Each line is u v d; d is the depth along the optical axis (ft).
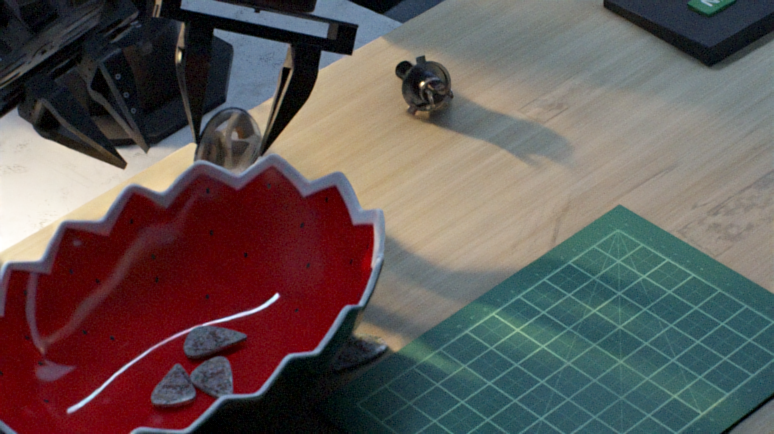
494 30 5.741
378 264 4.492
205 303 4.849
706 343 4.666
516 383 4.613
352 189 4.746
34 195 6.109
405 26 5.792
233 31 5.013
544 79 5.538
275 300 4.838
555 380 4.611
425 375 4.657
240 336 4.747
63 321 4.669
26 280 4.591
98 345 4.716
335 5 6.789
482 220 5.090
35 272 4.610
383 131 5.411
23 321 4.582
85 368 4.674
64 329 4.668
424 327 4.799
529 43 5.678
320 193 4.798
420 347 4.731
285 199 4.846
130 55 6.229
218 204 4.857
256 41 6.659
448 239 5.043
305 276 4.823
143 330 4.782
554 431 4.486
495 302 4.833
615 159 5.240
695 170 5.180
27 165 6.231
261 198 4.858
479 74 5.580
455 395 4.598
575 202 5.117
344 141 5.390
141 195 4.775
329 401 4.614
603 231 5.005
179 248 4.846
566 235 5.020
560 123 5.378
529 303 4.821
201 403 4.610
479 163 5.271
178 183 4.814
